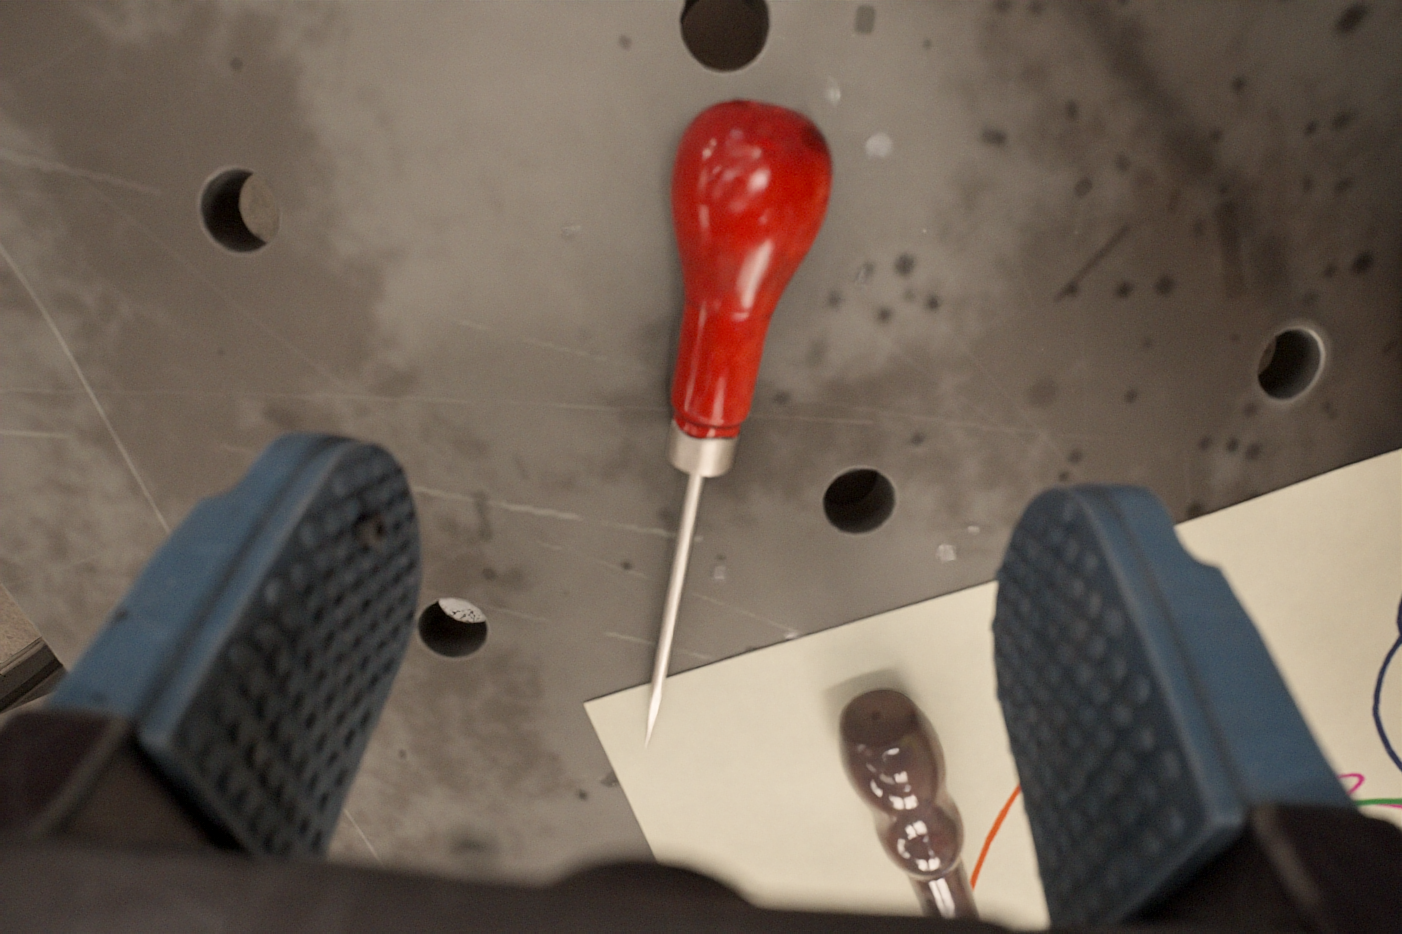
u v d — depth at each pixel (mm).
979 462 174
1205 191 154
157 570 76
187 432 166
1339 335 166
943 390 168
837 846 212
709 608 185
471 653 188
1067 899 85
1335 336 166
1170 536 85
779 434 170
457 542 177
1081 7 141
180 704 66
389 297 157
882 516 181
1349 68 147
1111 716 80
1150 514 87
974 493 176
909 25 142
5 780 58
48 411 163
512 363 163
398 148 147
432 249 154
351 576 95
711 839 210
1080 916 80
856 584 184
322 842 90
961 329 163
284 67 141
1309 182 154
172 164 146
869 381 166
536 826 207
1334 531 183
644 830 208
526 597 183
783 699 195
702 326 142
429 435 168
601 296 158
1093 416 171
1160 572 80
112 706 64
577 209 152
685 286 143
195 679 68
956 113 148
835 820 209
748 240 129
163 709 65
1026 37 143
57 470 168
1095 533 86
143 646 69
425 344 161
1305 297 162
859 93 146
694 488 163
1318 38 144
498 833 208
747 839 210
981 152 151
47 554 175
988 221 155
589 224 153
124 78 140
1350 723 205
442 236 153
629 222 153
